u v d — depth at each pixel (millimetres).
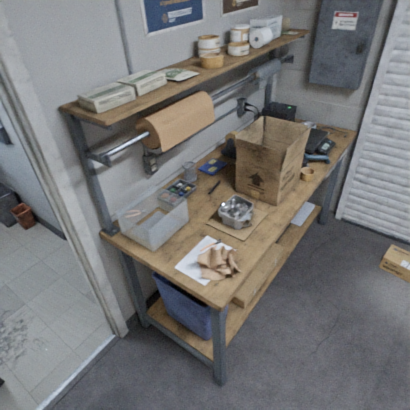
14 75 994
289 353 1909
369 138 2331
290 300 2202
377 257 2475
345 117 2411
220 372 1657
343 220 2812
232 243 1430
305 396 1718
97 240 1562
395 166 2320
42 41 1039
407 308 2111
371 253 2511
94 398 1759
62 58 1111
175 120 1354
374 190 2513
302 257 2511
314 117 2562
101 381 1829
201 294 1219
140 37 1349
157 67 1487
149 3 1323
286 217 1556
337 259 2478
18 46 987
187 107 1413
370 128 2289
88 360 1929
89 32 1158
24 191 2773
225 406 1698
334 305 2155
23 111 1066
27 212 2859
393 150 2275
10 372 1894
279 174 1502
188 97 1459
